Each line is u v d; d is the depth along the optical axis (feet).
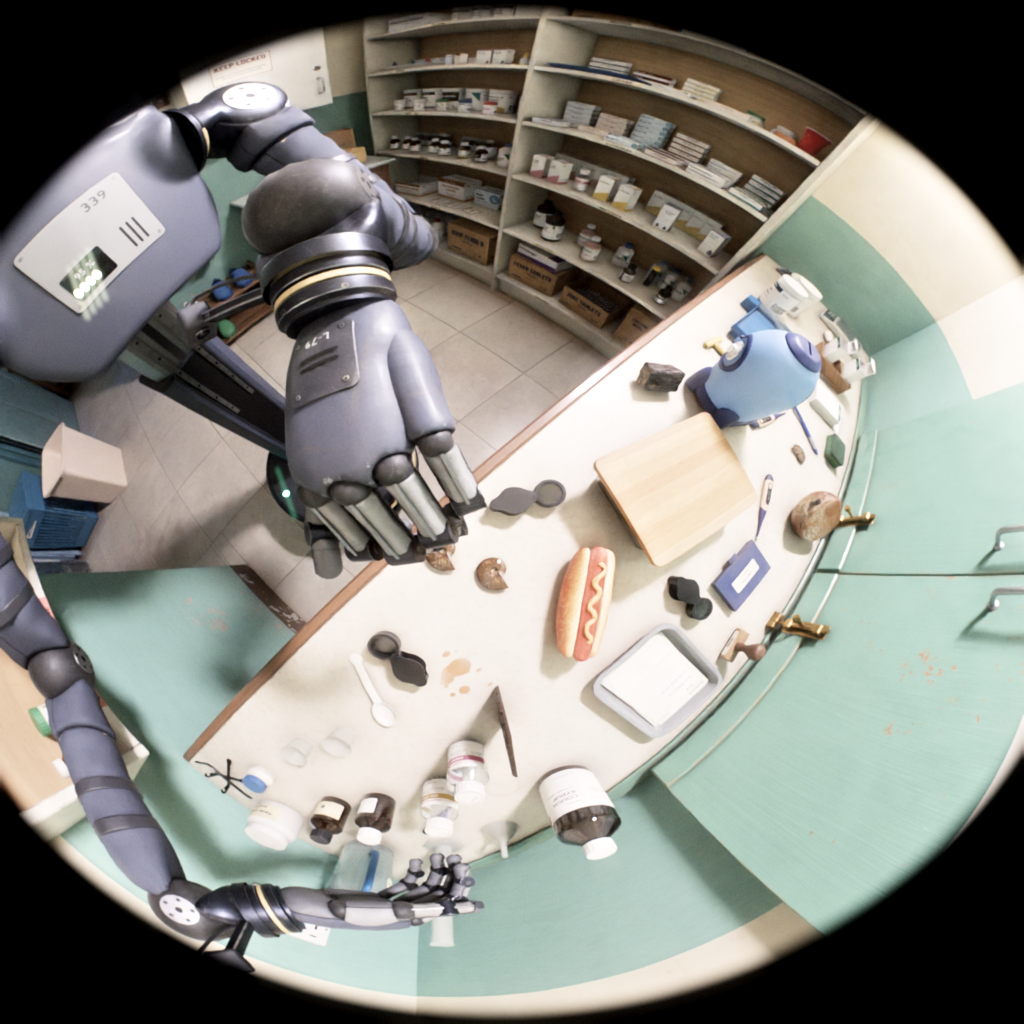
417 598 1.206
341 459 0.374
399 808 1.033
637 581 1.294
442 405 0.394
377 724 1.110
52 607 0.762
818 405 1.542
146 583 1.879
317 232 0.298
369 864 0.693
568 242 3.303
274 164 0.373
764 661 1.189
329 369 0.361
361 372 0.365
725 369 1.131
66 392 3.342
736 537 1.371
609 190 1.995
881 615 0.763
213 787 0.872
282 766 1.006
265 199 0.205
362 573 1.196
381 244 0.337
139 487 3.715
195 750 0.931
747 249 1.673
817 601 1.168
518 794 1.105
